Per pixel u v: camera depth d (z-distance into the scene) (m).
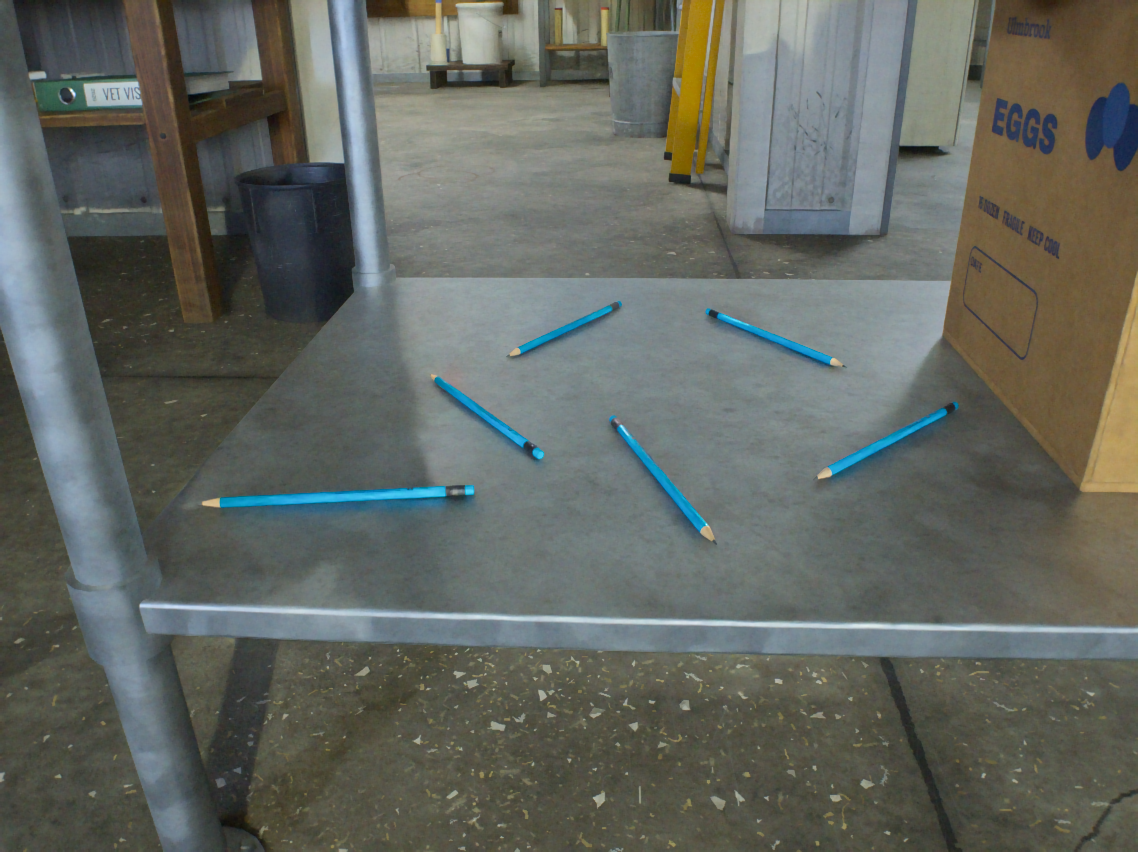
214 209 2.404
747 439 0.694
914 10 2.063
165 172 1.631
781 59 2.157
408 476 0.649
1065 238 0.638
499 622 0.506
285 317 1.754
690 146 2.865
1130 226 0.553
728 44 3.213
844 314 0.952
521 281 1.074
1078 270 0.619
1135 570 0.529
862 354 0.849
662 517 0.594
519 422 0.727
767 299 1.000
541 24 5.764
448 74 6.403
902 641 0.494
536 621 0.504
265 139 2.318
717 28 2.708
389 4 6.206
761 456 0.668
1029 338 0.696
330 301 1.746
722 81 3.278
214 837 0.619
